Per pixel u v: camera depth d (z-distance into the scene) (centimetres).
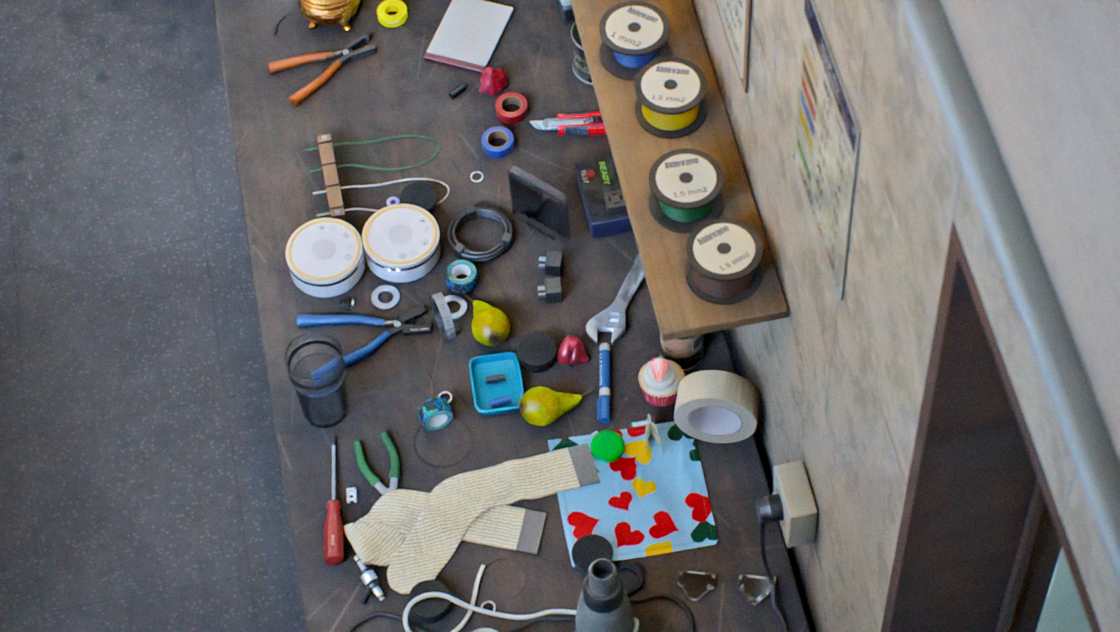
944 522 251.8
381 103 376.9
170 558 427.9
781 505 307.4
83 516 433.4
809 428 300.3
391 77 380.0
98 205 475.6
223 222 472.0
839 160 250.4
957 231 207.6
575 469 336.0
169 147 483.7
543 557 328.6
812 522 305.8
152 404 447.4
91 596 423.7
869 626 283.6
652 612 323.1
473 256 356.7
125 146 484.3
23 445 442.8
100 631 419.5
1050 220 182.7
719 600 323.9
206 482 437.0
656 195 302.3
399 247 354.4
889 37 219.1
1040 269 186.2
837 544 295.3
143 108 490.1
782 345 309.1
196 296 461.7
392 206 358.8
